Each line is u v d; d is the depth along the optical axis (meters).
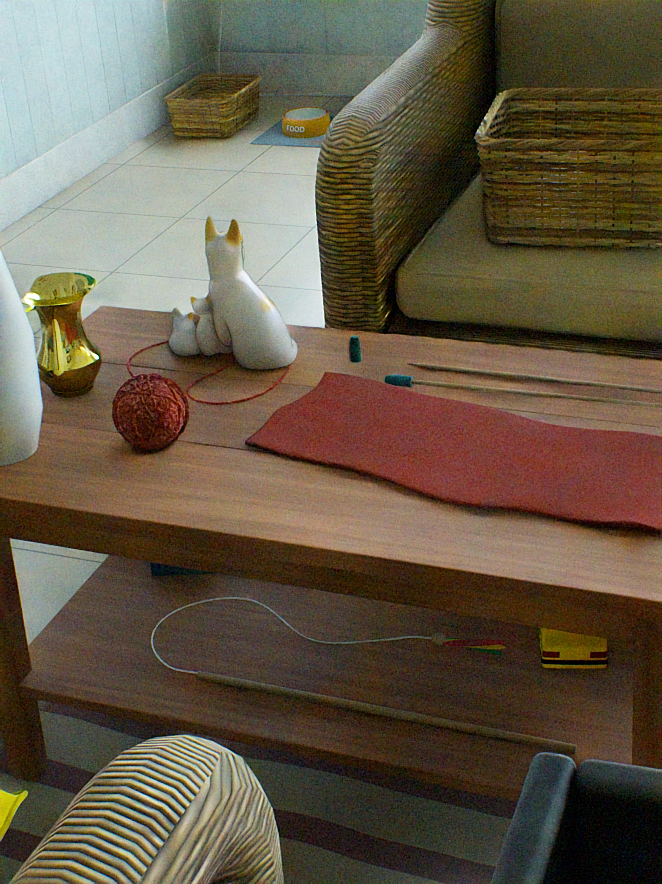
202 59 4.126
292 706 1.513
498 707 1.490
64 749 1.688
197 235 3.176
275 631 1.631
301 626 1.636
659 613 1.173
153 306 2.842
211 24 4.149
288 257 3.024
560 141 1.769
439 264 1.856
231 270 1.557
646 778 0.088
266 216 3.253
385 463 1.382
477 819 1.545
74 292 1.547
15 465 1.436
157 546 1.392
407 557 1.247
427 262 1.864
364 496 1.341
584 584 1.195
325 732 1.474
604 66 2.111
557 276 1.797
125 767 0.773
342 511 1.320
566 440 1.399
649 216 1.796
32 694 1.572
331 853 1.516
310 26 4.042
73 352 1.532
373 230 1.812
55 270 3.048
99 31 3.585
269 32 4.095
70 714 1.742
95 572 1.760
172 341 1.620
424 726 1.472
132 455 1.439
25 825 1.582
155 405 1.409
